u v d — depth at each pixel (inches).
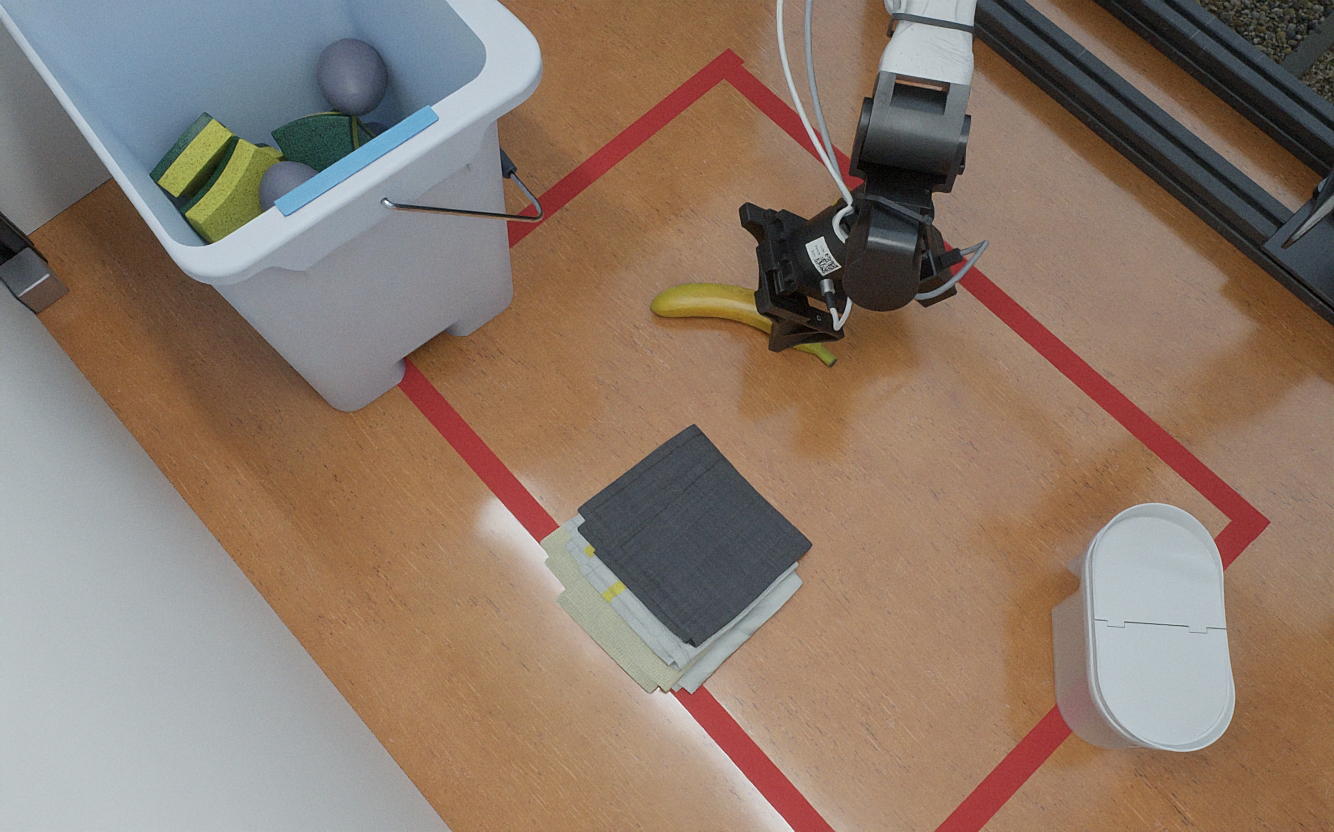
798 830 35.24
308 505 38.81
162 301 41.44
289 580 37.93
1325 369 40.48
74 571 21.33
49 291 40.83
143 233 42.40
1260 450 39.45
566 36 45.40
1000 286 41.61
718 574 37.29
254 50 37.46
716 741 36.15
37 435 27.11
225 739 21.59
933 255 37.15
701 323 41.12
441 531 38.50
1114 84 42.70
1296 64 84.21
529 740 36.17
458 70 32.08
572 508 38.77
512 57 29.02
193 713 21.07
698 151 43.58
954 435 39.65
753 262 41.96
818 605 37.63
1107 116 42.63
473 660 37.03
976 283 41.64
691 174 43.23
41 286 40.38
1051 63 43.07
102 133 30.43
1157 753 36.01
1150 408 39.98
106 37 33.61
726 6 45.89
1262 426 39.75
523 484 39.06
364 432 39.71
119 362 40.62
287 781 23.14
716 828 35.27
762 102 44.32
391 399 40.13
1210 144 43.66
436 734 36.24
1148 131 42.00
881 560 38.14
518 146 43.66
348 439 39.62
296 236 27.46
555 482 39.08
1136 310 41.28
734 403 40.06
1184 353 40.70
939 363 40.57
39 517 22.03
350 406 39.36
